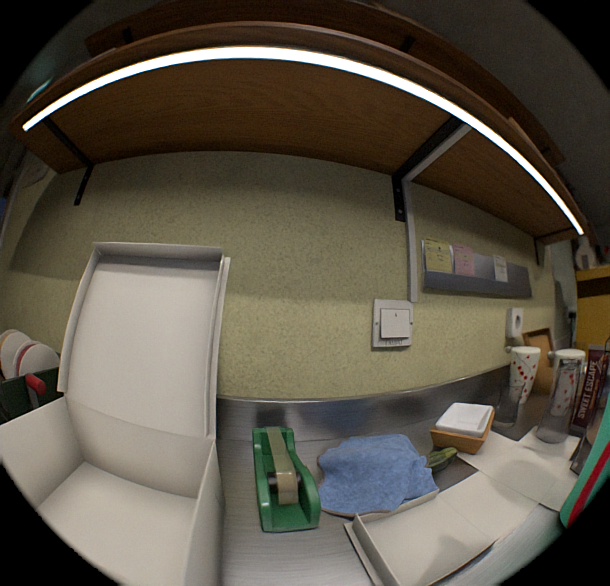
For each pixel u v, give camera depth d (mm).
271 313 346
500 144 223
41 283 242
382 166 390
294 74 195
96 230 293
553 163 430
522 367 324
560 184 234
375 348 372
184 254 229
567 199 262
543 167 224
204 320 211
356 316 371
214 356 197
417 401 358
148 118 229
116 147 270
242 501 156
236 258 344
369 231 393
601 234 1144
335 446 298
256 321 340
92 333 164
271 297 348
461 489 141
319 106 254
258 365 332
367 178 408
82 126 174
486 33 283
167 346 188
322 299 363
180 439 150
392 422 345
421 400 360
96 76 97
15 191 193
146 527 69
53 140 155
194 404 169
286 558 81
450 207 447
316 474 223
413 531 99
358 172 405
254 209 358
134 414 144
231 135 314
